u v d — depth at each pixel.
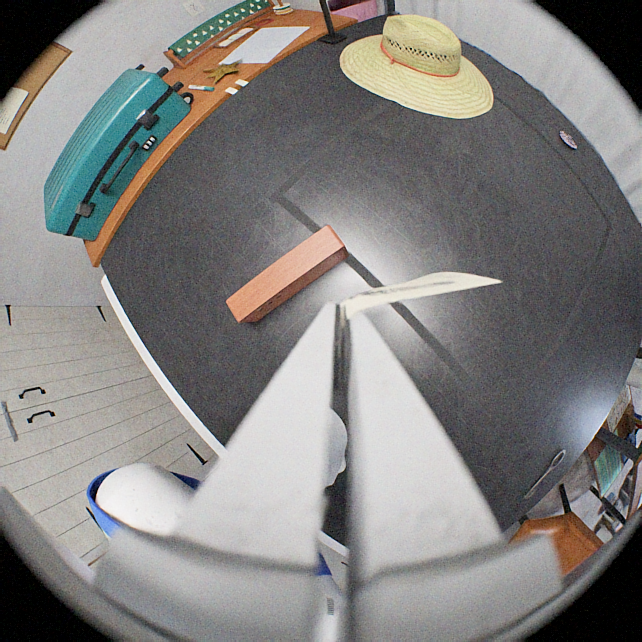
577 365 0.352
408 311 0.425
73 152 0.403
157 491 0.136
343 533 0.451
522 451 0.379
